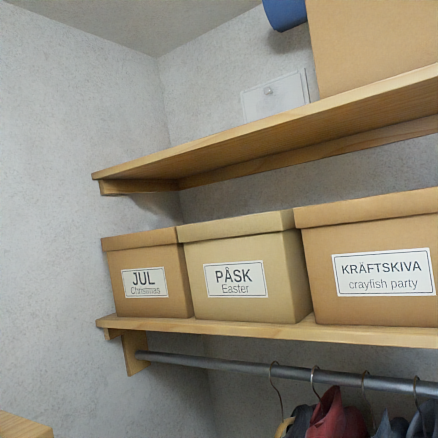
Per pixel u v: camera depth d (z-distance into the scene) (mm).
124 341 997
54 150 911
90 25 1004
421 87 575
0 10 844
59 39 961
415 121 831
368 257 579
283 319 667
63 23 975
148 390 1058
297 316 661
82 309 920
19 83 860
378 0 588
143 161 873
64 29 977
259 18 1037
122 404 982
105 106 1056
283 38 1004
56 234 889
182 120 1226
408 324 557
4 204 800
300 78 973
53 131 915
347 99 601
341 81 633
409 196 533
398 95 602
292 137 823
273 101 1021
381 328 571
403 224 547
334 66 637
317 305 634
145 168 930
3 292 777
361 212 572
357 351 978
